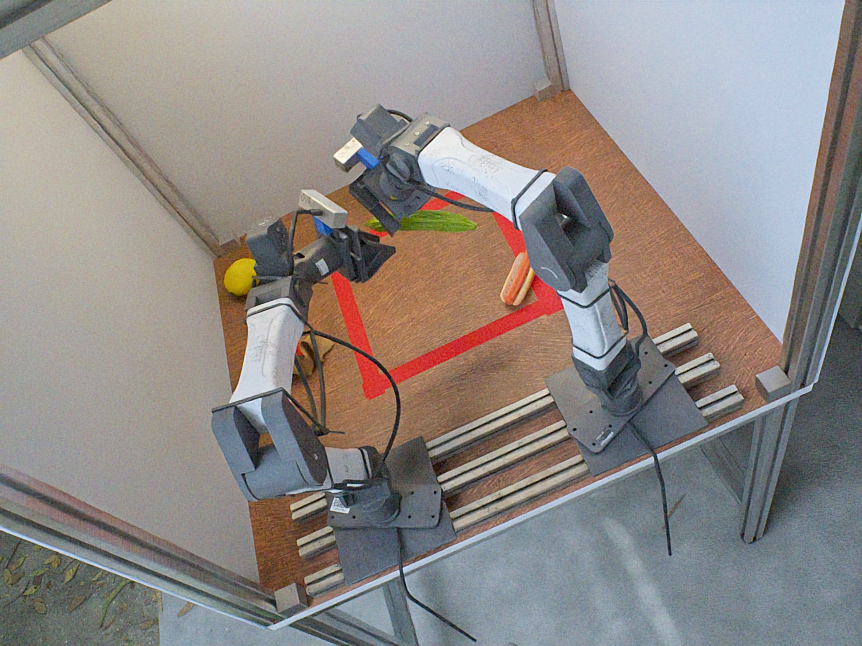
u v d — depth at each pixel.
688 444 1.090
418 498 1.116
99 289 1.096
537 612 1.829
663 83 1.104
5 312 0.847
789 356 1.022
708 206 1.154
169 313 1.310
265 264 0.962
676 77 1.047
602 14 1.220
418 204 1.074
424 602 1.937
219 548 1.093
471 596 1.906
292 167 1.605
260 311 0.898
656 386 1.095
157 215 1.473
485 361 1.278
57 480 0.802
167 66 1.342
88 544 0.781
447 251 1.463
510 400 1.216
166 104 1.398
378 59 1.469
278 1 1.315
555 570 1.875
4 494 0.661
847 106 0.629
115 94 1.351
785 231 0.936
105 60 1.297
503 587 1.893
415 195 1.069
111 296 1.123
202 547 1.045
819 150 0.703
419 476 1.149
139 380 1.089
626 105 1.315
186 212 1.559
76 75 1.286
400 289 1.444
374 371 1.345
